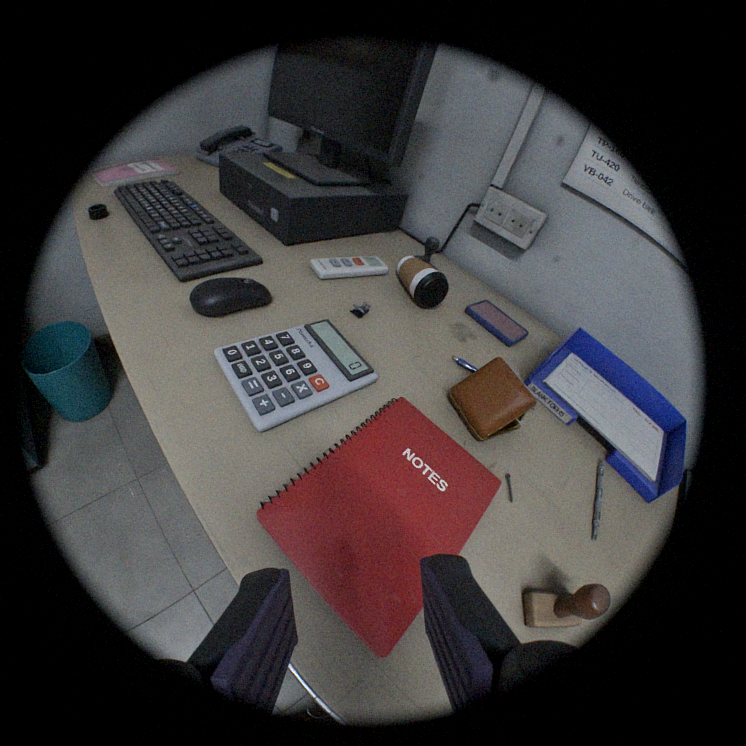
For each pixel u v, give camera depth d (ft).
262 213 1.912
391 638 0.670
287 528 0.791
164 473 3.064
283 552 0.782
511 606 0.805
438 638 0.218
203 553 2.677
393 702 0.595
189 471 0.859
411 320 1.661
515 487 1.093
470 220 2.145
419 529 0.873
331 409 1.133
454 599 0.204
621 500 1.163
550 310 1.990
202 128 2.857
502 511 1.014
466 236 2.218
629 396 1.587
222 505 0.822
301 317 1.452
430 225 2.395
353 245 2.125
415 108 1.484
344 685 0.607
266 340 1.195
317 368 1.183
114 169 2.197
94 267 1.350
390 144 1.613
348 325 1.498
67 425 3.064
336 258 1.816
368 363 1.349
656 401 1.476
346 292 1.693
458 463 1.061
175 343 1.162
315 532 0.802
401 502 0.916
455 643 0.169
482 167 1.921
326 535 0.803
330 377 1.168
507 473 1.128
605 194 1.460
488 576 0.855
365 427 1.069
